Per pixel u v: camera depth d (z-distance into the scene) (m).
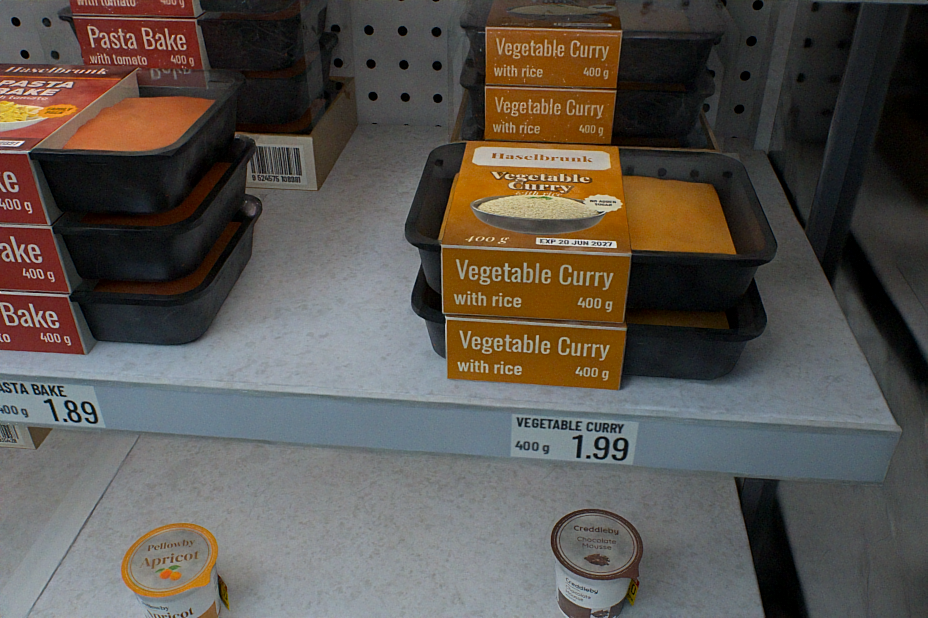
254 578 0.689
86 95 0.485
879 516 0.498
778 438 0.444
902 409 0.476
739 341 0.436
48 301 0.468
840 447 0.443
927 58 0.467
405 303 0.534
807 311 0.527
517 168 0.502
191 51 0.623
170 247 0.453
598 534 0.640
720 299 0.437
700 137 0.648
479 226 0.440
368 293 0.544
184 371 0.476
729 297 0.436
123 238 0.450
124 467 0.796
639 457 0.461
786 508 0.680
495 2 0.646
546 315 0.441
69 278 0.462
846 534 0.549
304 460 0.804
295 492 0.769
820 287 0.550
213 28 0.619
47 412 0.487
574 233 0.434
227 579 0.688
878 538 0.498
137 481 0.781
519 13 0.619
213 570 0.626
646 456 0.460
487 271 0.430
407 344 0.498
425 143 0.753
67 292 0.465
